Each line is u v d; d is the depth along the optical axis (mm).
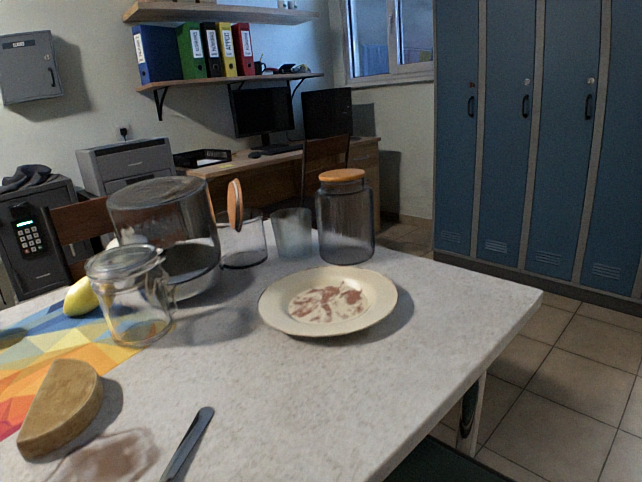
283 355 471
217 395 414
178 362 475
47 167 1790
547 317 1744
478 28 1755
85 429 373
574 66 1513
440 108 2049
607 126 1499
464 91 1918
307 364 451
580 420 1175
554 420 1193
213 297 633
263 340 505
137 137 2257
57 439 344
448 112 2023
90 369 425
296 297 596
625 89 1400
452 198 2178
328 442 344
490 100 1837
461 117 1979
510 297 549
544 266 1908
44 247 1678
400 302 565
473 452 676
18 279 1622
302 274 643
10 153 1814
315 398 398
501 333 472
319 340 494
